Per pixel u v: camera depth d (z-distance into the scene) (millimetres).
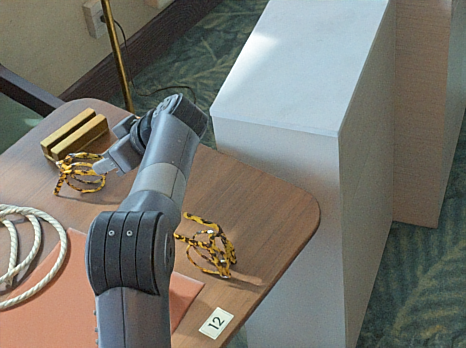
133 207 1113
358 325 2206
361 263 2110
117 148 1429
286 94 1715
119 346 1055
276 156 1729
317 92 1714
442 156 2317
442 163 2346
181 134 1306
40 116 2124
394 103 2232
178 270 1499
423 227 2485
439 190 2380
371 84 1890
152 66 3100
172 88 3004
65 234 1564
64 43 2736
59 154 1685
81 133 1718
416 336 2224
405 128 2274
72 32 2750
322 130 1639
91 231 1057
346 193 1803
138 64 3056
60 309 1454
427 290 2326
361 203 1988
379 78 1972
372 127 1979
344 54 1796
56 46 2710
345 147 1724
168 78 3045
